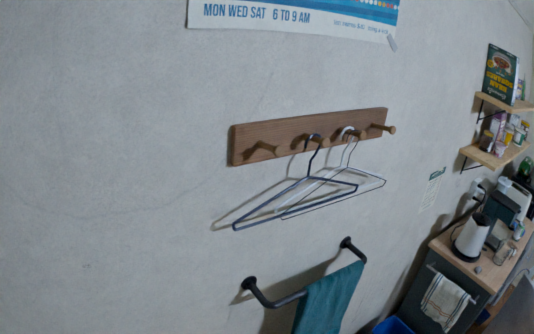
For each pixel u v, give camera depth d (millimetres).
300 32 623
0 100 366
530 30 1572
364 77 788
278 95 676
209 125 623
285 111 707
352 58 736
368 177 1011
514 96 1087
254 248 874
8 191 445
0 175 422
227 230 786
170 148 601
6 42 317
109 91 487
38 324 589
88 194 549
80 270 608
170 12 476
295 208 815
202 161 654
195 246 755
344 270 984
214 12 512
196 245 755
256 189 773
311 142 769
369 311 1691
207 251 784
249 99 643
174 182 642
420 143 1102
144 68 502
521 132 1474
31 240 512
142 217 638
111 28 437
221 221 761
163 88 537
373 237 1238
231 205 754
